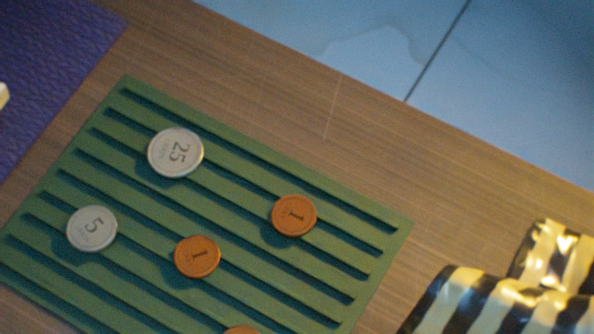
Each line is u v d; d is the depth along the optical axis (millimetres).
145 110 492
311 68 500
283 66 501
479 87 1632
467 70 1647
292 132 484
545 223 454
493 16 1693
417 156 475
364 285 446
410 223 459
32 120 489
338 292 445
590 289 434
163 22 516
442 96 1627
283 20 1707
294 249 455
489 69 1646
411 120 484
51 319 446
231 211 465
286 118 487
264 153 478
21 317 447
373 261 451
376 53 1669
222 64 503
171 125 487
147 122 488
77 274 453
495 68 1647
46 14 517
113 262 455
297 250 455
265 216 461
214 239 459
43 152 485
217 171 475
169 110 489
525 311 372
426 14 1701
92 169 478
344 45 1679
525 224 457
